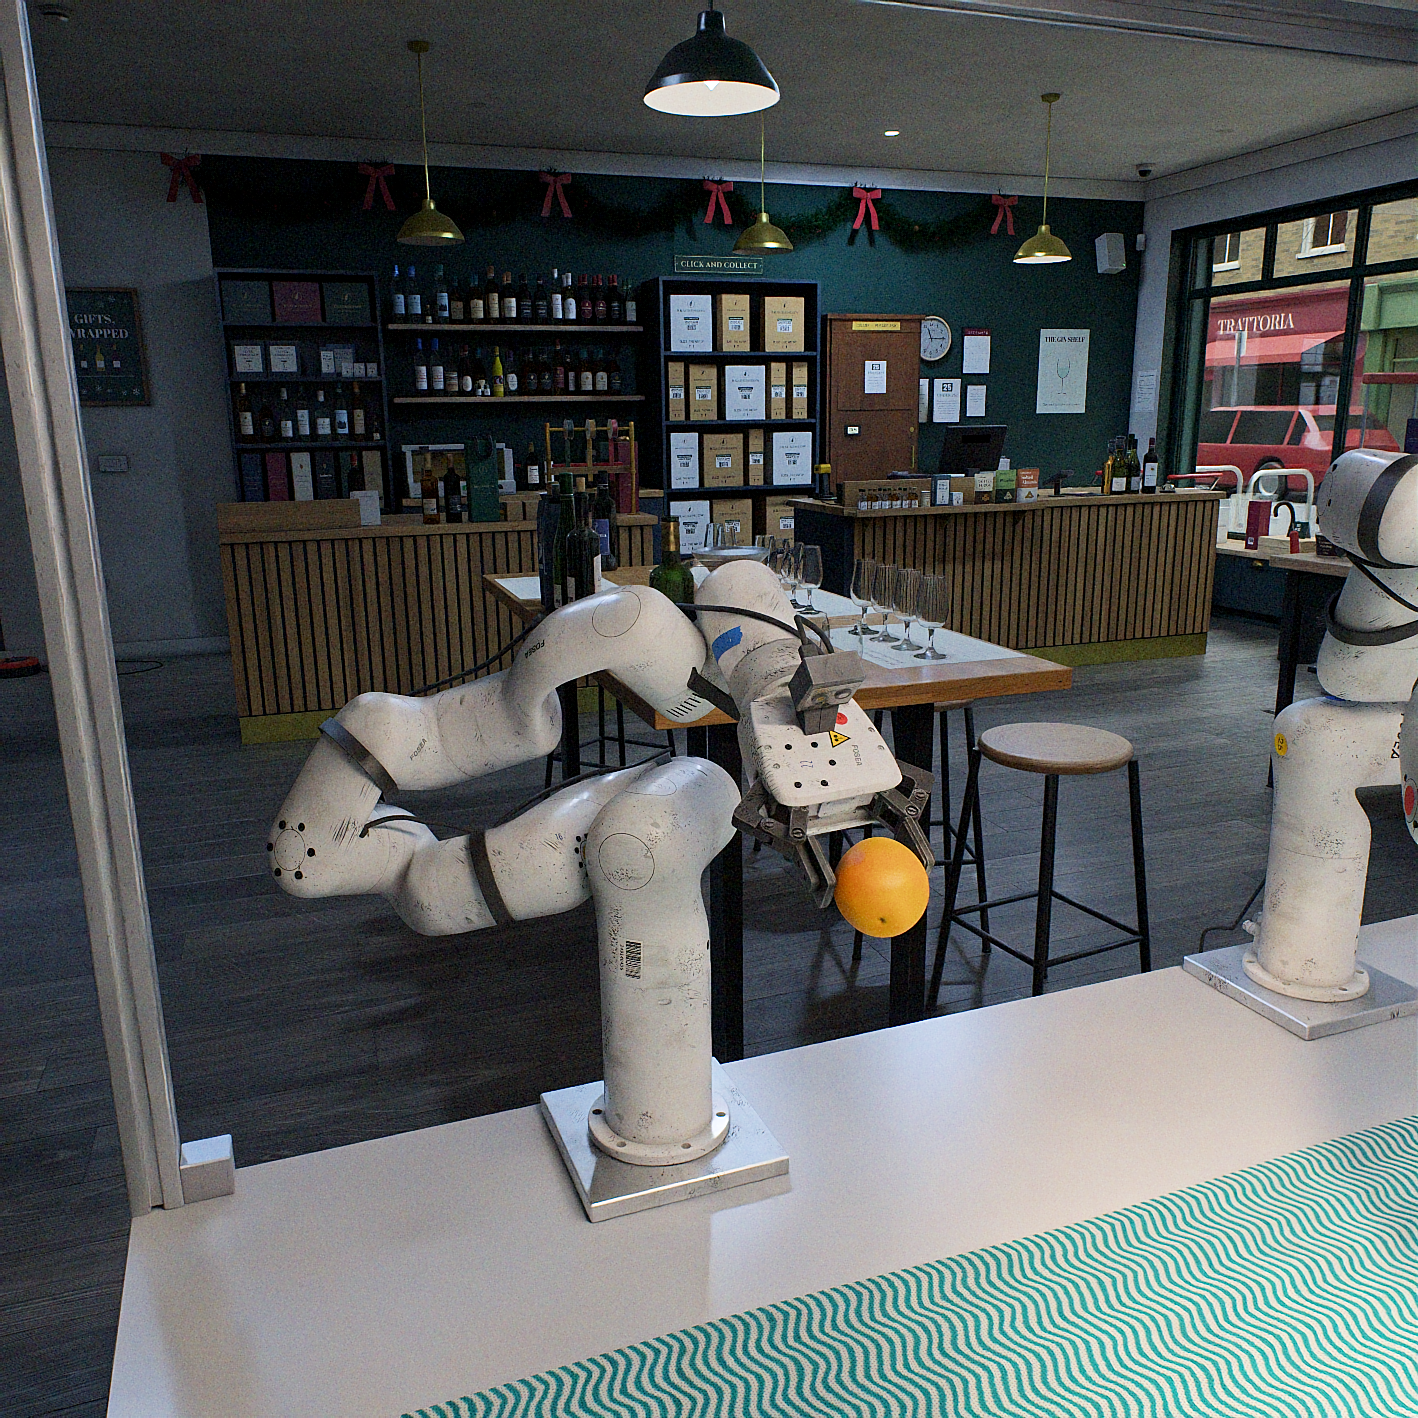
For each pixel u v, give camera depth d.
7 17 0.765
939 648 2.367
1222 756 4.833
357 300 6.856
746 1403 0.777
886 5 0.998
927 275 8.264
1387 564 0.945
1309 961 1.263
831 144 7.192
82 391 6.755
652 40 5.143
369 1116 2.426
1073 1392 0.782
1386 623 1.122
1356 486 0.978
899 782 0.859
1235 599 7.793
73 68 5.425
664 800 0.959
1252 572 7.644
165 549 7.086
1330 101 6.346
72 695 0.866
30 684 6.494
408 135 6.805
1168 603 6.664
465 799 4.430
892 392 7.856
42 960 3.153
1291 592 4.252
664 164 7.470
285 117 6.359
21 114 0.779
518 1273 0.899
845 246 8.027
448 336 7.334
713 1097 1.078
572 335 7.575
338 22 4.850
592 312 7.493
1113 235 8.503
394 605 5.292
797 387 7.746
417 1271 0.903
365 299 6.869
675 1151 1.000
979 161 7.747
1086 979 2.963
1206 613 6.767
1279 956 1.284
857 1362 0.809
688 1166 0.996
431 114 6.341
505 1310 0.862
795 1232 0.940
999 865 3.712
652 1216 0.961
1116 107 6.406
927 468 8.597
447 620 5.399
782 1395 0.783
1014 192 8.319
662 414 7.451
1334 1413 0.763
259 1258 0.920
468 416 7.479
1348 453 1.038
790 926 3.294
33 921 3.401
